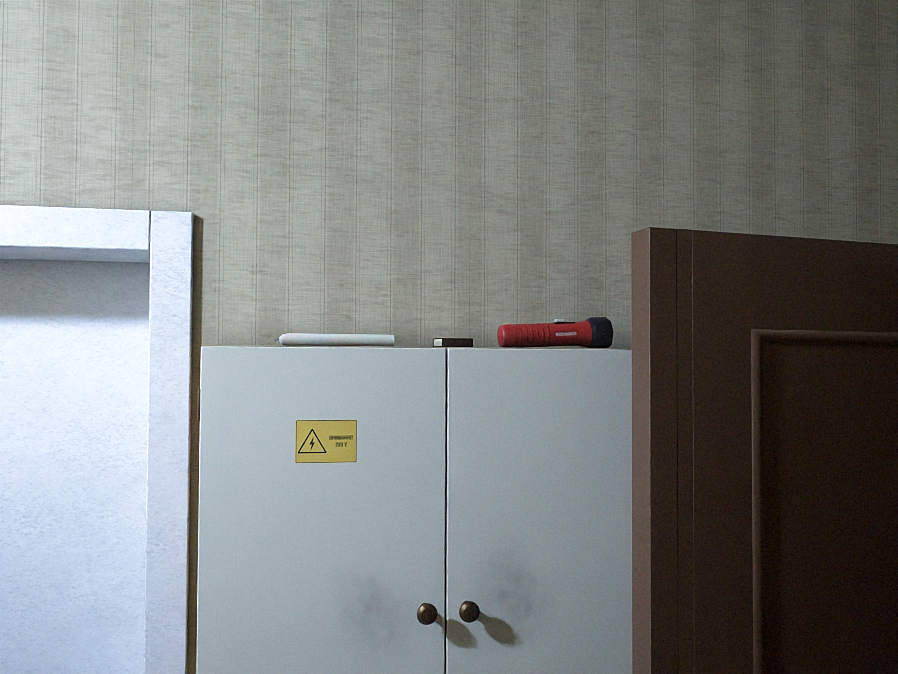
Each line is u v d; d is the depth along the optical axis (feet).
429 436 3.353
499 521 3.395
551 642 3.421
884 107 4.303
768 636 3.259
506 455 3.410
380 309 3.783
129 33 3.614
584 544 3.461
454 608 3.350
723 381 3.219
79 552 3.923
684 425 3.154
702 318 3.194
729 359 3.232
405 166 3.824
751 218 4.143
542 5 3.971
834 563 3.381
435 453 3.355
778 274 3.324
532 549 3.418
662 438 3.118
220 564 3.187
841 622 3.385
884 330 3.506
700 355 3.186
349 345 3.542
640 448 3.168
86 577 3.925
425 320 3.821
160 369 3.560
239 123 3.690
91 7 3.587
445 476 3.365
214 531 3.186
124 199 3.590
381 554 3.302
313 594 3.248
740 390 3.245
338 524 3.274
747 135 4.153
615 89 4.028
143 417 3.994
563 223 3.959
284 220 3.714
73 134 3.559
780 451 3.303
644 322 3.150
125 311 3.993
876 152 4.287
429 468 3.349
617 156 4.020
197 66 3.663
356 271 3.768
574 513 3.456
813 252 3.388
